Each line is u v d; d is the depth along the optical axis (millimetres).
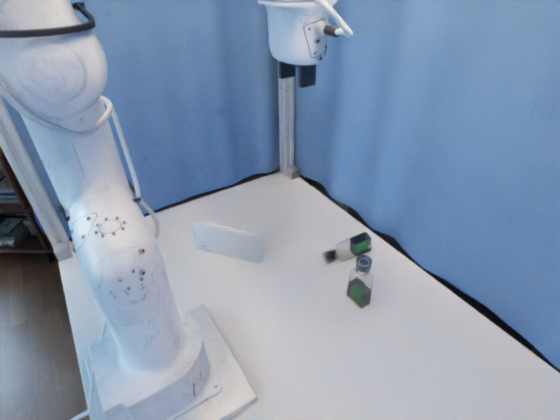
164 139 827
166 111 799
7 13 226
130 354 438
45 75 245
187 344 494
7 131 624
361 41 679
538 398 517
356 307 652
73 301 674
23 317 1706
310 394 528
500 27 464
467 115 540
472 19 495
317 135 919
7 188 1812
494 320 846
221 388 520
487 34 480
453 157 584
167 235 822
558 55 432
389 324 622
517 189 530
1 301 1786
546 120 469
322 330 615
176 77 777
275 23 357
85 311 655
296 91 903
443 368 556
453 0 514
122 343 427
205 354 522
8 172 1659
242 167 994
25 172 675
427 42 569
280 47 365
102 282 359
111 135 430
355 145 799
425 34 566
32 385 1440
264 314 643
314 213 879
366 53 682
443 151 600
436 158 619
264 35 828
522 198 530
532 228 533
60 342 1595
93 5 633
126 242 361
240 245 731
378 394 526
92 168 420
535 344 580
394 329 614
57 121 379
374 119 722
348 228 831
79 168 413
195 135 866
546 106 462
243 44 824
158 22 706
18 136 641
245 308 655
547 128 471
